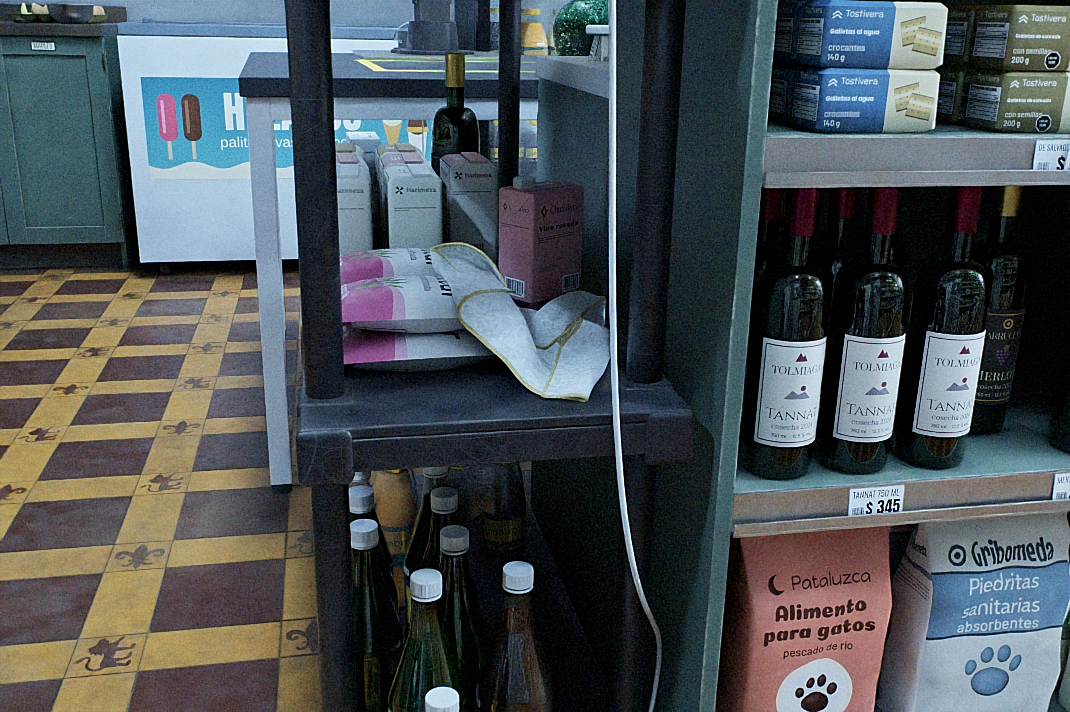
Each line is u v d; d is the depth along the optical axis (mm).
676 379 1130
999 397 1178
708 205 1014
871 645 1158
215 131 3554
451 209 1465
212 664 1528
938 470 1098
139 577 1754
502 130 1784
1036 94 984
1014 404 1293
